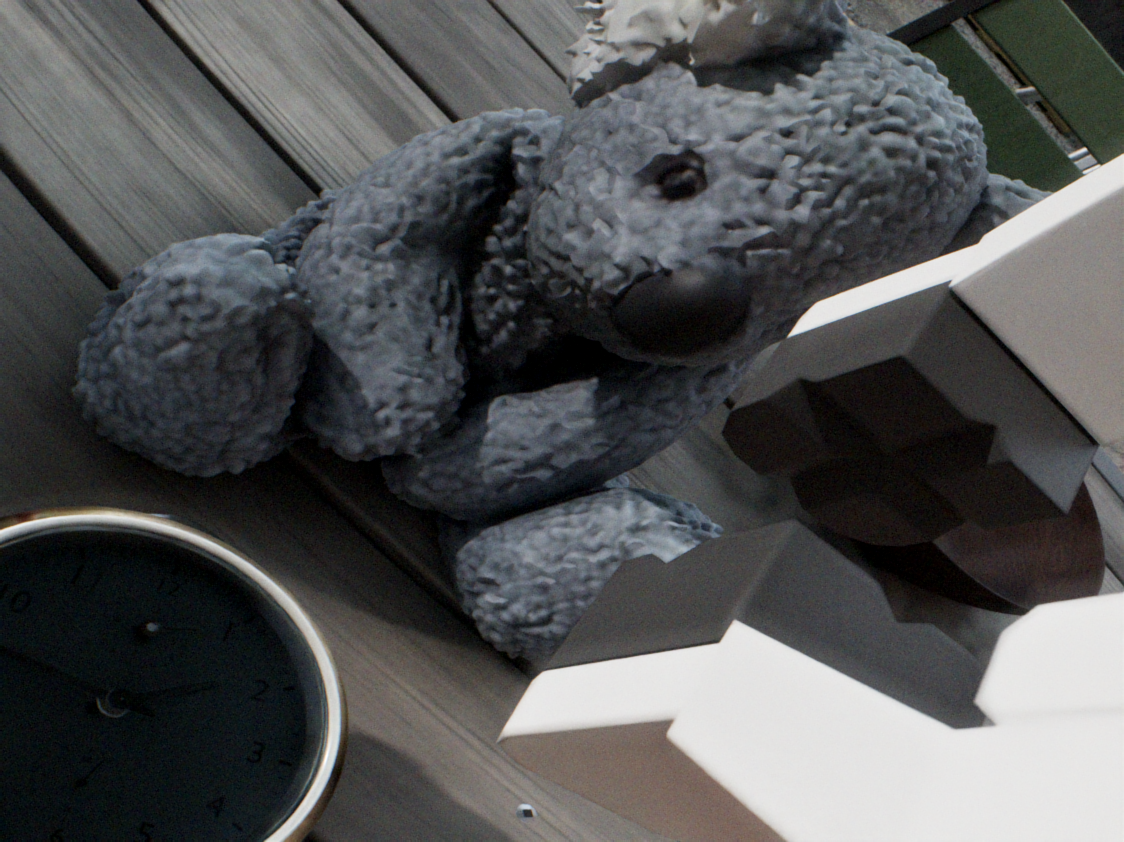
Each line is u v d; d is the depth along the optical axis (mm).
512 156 244
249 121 288
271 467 264
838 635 57
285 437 251
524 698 58
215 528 245
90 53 236
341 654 263
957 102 239
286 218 289
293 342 221
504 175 251
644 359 253
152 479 234
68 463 216
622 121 212
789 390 70
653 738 52
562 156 222
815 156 214
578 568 281
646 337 225
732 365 309
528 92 407
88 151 233
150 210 249
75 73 231
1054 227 66
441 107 365
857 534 83
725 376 309
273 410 230
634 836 319
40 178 220
